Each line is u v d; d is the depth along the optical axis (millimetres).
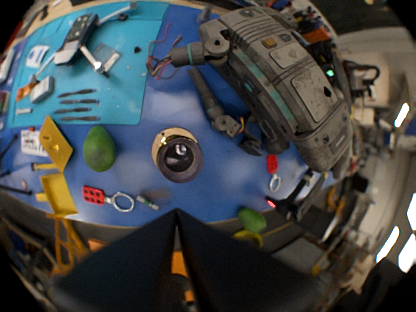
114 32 166
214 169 315
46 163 151
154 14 188
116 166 233
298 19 206
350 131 135
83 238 767
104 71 166
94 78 179
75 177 194
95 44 156
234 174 338
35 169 126
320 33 212
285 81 132
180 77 251
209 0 212
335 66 133
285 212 303
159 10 188
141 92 226
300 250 1762
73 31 91
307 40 285
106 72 187
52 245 530
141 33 193
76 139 187
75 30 92
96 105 194
